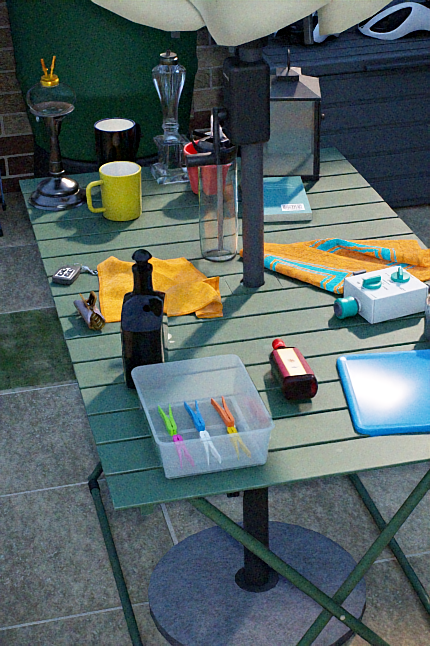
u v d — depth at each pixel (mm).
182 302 2337
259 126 2253
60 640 2685
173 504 3085
